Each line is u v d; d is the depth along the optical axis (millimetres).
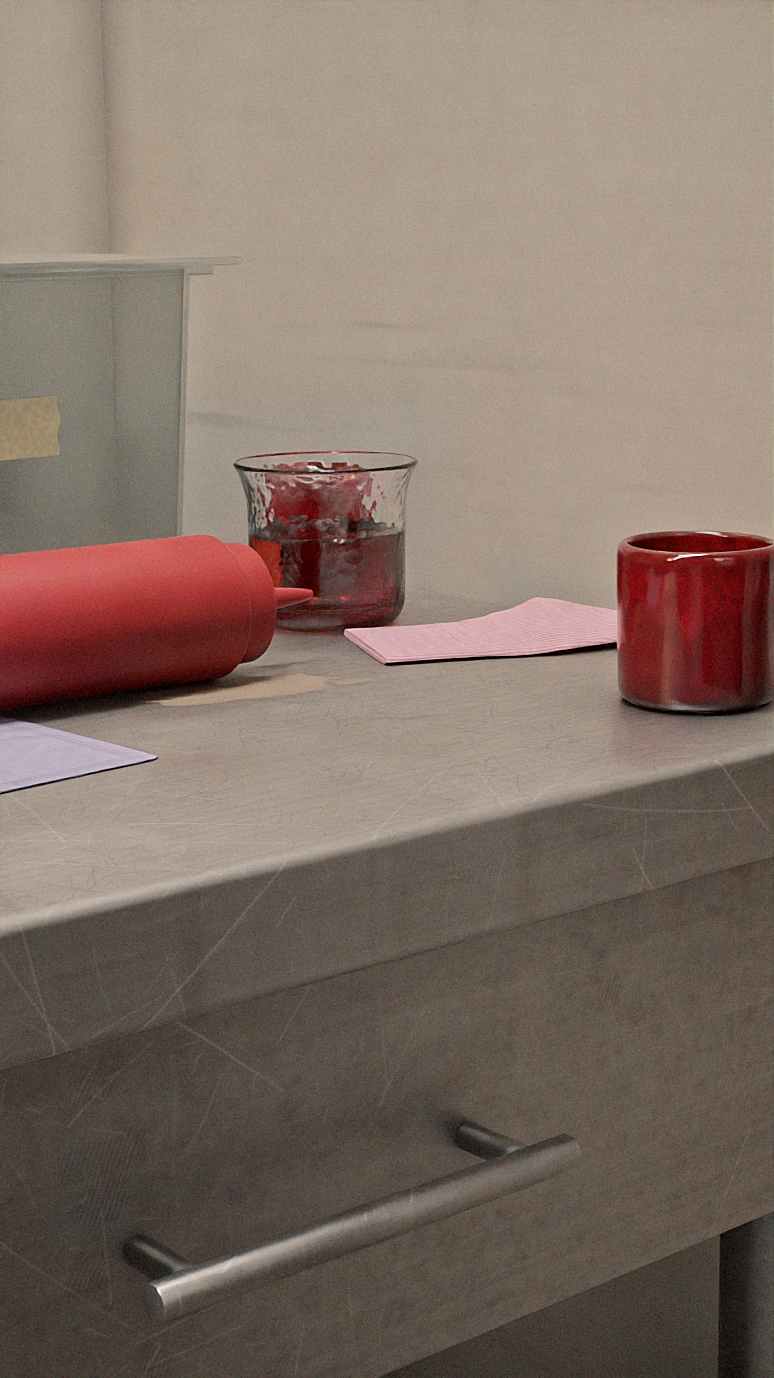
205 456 1409
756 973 846
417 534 1266
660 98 1090
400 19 1223
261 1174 708
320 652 957
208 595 870
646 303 1114
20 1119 649
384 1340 751
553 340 1166
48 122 1420
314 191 1296
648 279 1111
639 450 1130
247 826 691
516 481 1200
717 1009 835
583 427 1157
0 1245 651
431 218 1224
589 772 752
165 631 859
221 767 764
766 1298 905
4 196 1408
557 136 1145
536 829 721
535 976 773
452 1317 770
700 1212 844
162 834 684
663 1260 1191
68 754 780
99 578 847
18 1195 652
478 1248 773
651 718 829
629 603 838
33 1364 663
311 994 711
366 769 759
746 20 1045
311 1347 731
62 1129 659
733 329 1074
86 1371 676
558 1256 799
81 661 840
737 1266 909
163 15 1384
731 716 831
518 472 1198
